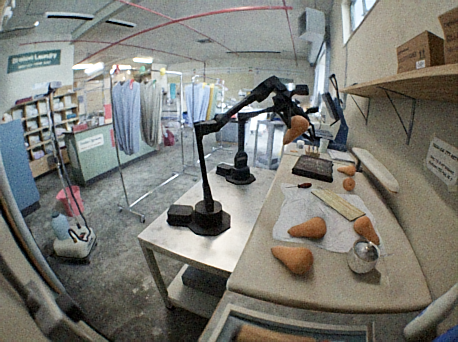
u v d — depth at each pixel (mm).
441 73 155
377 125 947
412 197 508
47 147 2894
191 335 851
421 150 471
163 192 2487
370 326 228
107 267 1238
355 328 245
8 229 238
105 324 774
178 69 9673
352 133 1523
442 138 333
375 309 270
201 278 967
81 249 1129
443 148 328
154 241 698
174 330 868
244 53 7257
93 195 2259
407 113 575
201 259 636
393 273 347
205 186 754
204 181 744
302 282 382
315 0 2093
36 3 714
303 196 768
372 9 702
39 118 2336
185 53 7188
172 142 4603
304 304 330
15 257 175
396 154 688
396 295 279
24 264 223
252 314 319
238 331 170
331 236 529
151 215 1993
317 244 500
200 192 1093
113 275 1180
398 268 357
